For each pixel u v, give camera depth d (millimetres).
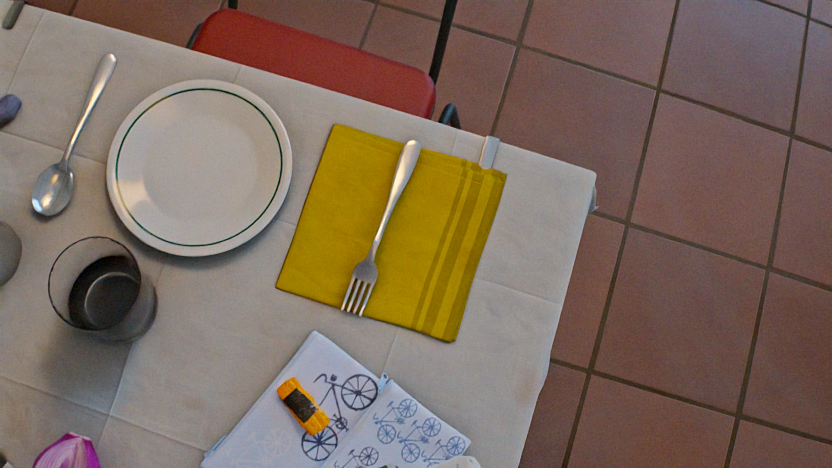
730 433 1720
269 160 1006
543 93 1889
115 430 929
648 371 1746
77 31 1048
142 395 940
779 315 1791
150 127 1009
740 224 1839
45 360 943
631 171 1854
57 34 1046
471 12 1930
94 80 1027
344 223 1002
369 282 977
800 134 1904
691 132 1887
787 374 1759
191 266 981
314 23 1901
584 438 1704
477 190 1021
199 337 961
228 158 1009
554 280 1000
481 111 1868
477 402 960
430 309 981
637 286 1790
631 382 1739
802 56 1958
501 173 1028
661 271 1801
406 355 969
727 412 1733
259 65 1366
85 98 1026
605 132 1873
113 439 926
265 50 1373
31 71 1031
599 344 1755
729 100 1912
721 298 1793
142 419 934
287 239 995
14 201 988
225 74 1043
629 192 1842
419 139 1035
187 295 972
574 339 1754
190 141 1011
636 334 1764
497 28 1923
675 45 1939
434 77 1434
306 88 1044
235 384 950
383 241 999
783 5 1990
